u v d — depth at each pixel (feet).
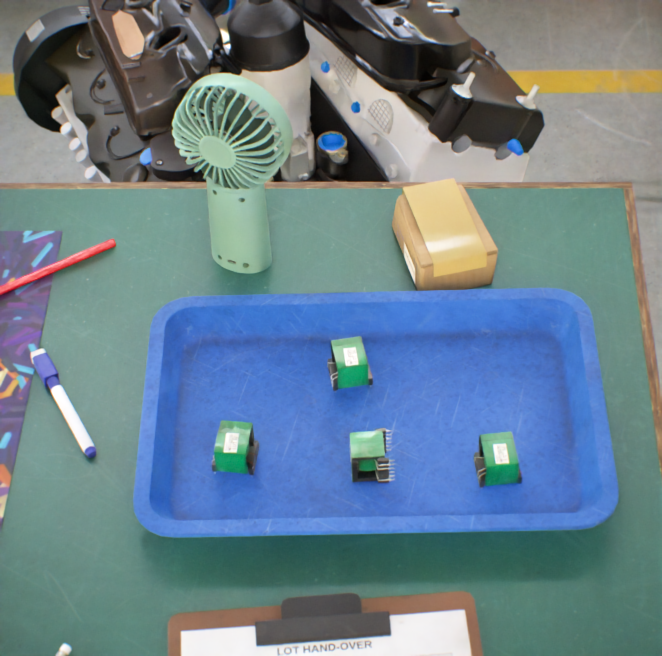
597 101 8.989
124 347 4.557
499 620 3.911
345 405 4.376
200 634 3.894
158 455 4.189
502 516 3.991
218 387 4.435
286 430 4.324
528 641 3.869
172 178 5.807
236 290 4.693
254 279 4.720
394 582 3.995
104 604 3.982
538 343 4.503
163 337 4.436
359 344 4.368
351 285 4.690
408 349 4.505
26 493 4.221
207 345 4.542
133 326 4.611
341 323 4.527
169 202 4.956
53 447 4.322
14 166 8.791
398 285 4.684
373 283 4.693
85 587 4.017
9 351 4.555
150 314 4.640
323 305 4.506
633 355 4.471
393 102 6.217
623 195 4.907
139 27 6.125
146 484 4.096
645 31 9.399
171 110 5.909
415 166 6.093
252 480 4.215
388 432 4.307
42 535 4.129
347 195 4.950
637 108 8.937
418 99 6.157
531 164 8.656
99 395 4.440
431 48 5.984
